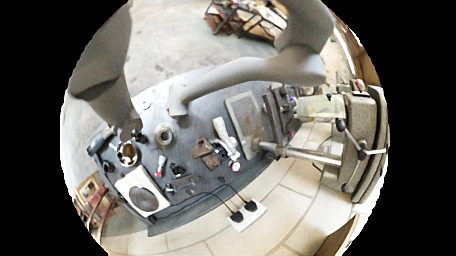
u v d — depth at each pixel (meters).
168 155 0.410
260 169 0.579
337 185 0.159
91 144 0.142
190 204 0.469
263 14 0.700
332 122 0.388
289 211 0.274
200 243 0.257
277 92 0.297
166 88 0.372
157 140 0.341
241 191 0.508
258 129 0.600
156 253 0.161
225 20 0.818
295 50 0.064
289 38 0.055
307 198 0.273
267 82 0.655
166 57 0.985
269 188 0.444
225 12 0.765
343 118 0.128
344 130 0.097
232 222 0.310
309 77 0.072
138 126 0.160
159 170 0.347
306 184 0.336
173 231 0.329
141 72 0.855
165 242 0.248
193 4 0.769
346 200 0.110
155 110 0.363
